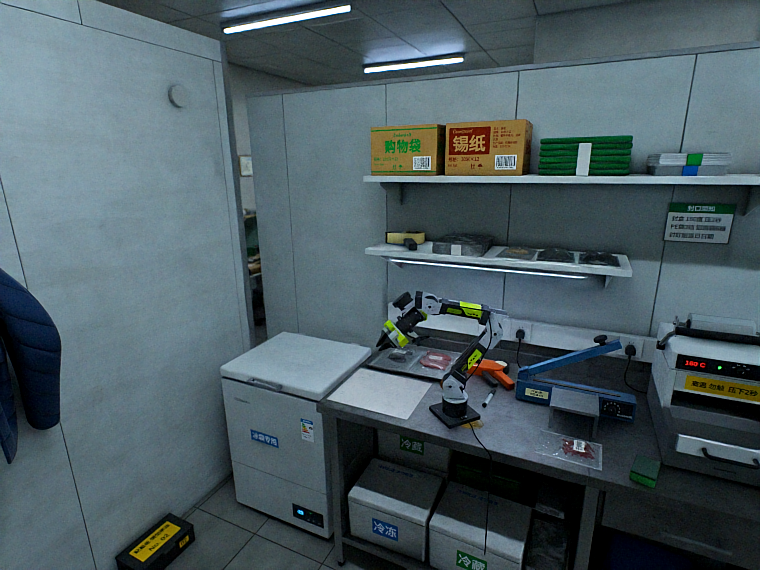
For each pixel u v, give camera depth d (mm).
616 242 1740
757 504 1186
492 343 1498
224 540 2102
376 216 2174
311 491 2028
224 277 2347
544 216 1832
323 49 4257
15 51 1404
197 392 2258
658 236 1672
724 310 1640
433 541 1714
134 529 1999
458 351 2138
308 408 1901
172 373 2101
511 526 1679
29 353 1341
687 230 1623
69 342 1651
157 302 1984
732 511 1163
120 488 1911
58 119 1538
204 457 2352
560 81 1684
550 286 1894
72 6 1541
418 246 1957
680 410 1433
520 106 1766
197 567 1962
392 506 1784
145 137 1846
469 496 1832
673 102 1549
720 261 1607
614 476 1297
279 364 2102
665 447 1324
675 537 1213
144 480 2020
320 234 2347
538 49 3398
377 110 2033
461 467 1965
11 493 1526
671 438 1299
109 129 1704
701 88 1506
